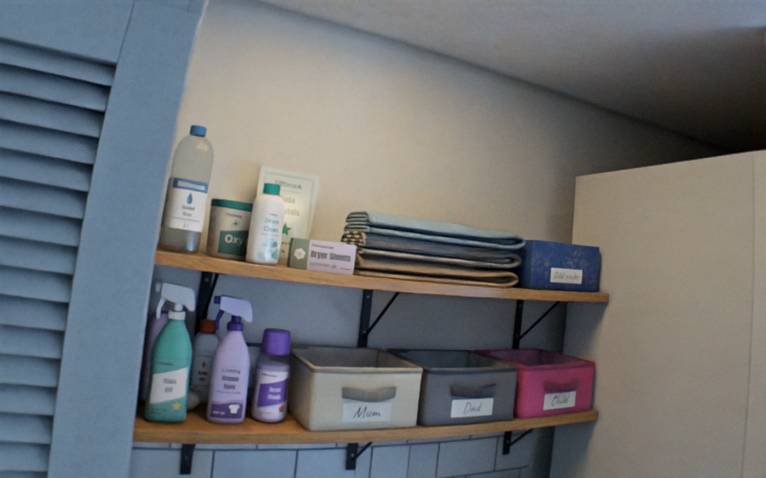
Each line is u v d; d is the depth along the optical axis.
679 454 1.085
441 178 1.497
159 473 1.033
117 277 0.457
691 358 1.126
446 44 1.477
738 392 1.006
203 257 0.942
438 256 1.247
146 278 0.469
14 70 0.449
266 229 1.012
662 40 1.274
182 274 1.140
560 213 1.686
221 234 1.031
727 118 1.790
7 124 0.440
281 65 1.326
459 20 1.320
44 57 0.458
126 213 0.470
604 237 1.456
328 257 1.079
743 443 0.965
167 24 0.512
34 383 0.409
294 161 1.307
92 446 0.420
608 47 1.362
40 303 0.431
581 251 1.399
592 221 1.510
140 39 0.497
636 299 1.309
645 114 1.868
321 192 1.328
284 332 1.042
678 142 2.046
